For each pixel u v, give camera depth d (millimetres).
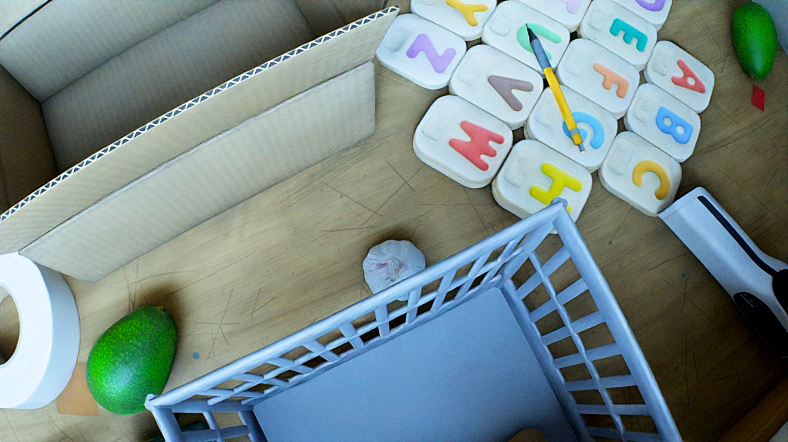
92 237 410
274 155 458
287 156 472
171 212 450
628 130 534
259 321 485
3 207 363
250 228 506
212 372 310
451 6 558
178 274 495
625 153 520
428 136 510
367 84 430
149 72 541
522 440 423
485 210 513
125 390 408
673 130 529
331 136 482
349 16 399
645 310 491
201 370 473
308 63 315
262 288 493
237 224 507
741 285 450
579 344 387
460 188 518
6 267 438
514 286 462
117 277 493
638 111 533
